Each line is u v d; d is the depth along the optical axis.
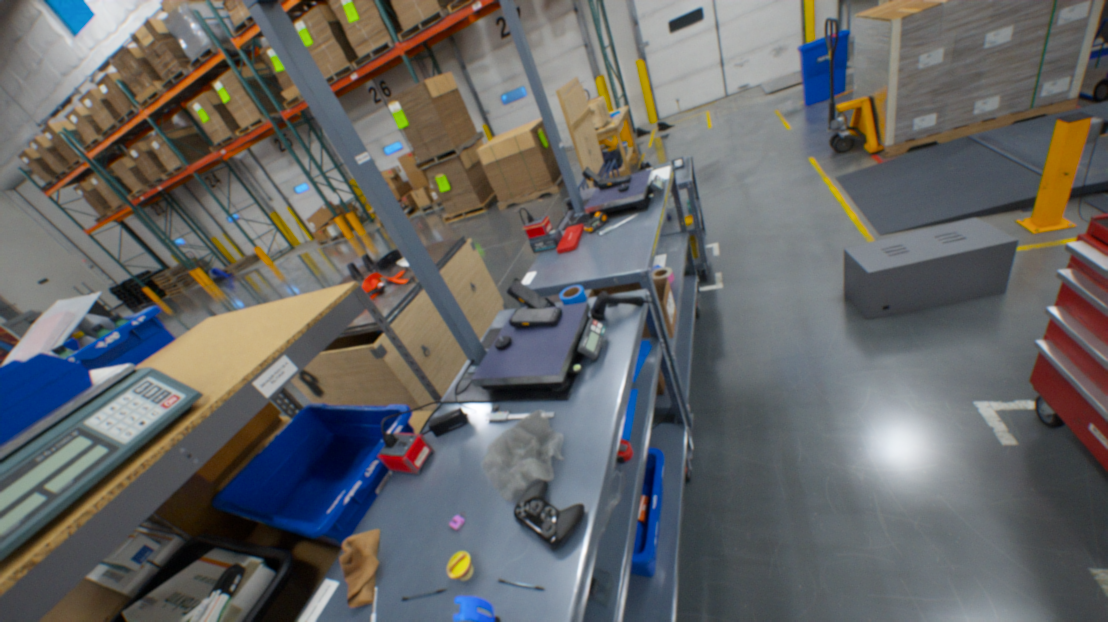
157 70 9.534
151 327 1.599
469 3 6.994
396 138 10.495
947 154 3.308
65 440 0.761
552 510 0.855
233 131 10.122
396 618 0.841
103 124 10.955
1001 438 1.630
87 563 0.708
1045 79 3.185
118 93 10.226
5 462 0.723
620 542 1.026
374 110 10.191
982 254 2.060
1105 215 1.202
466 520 0.972
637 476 1.157
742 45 7.506
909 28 3.215
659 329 1.713
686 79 8.055
